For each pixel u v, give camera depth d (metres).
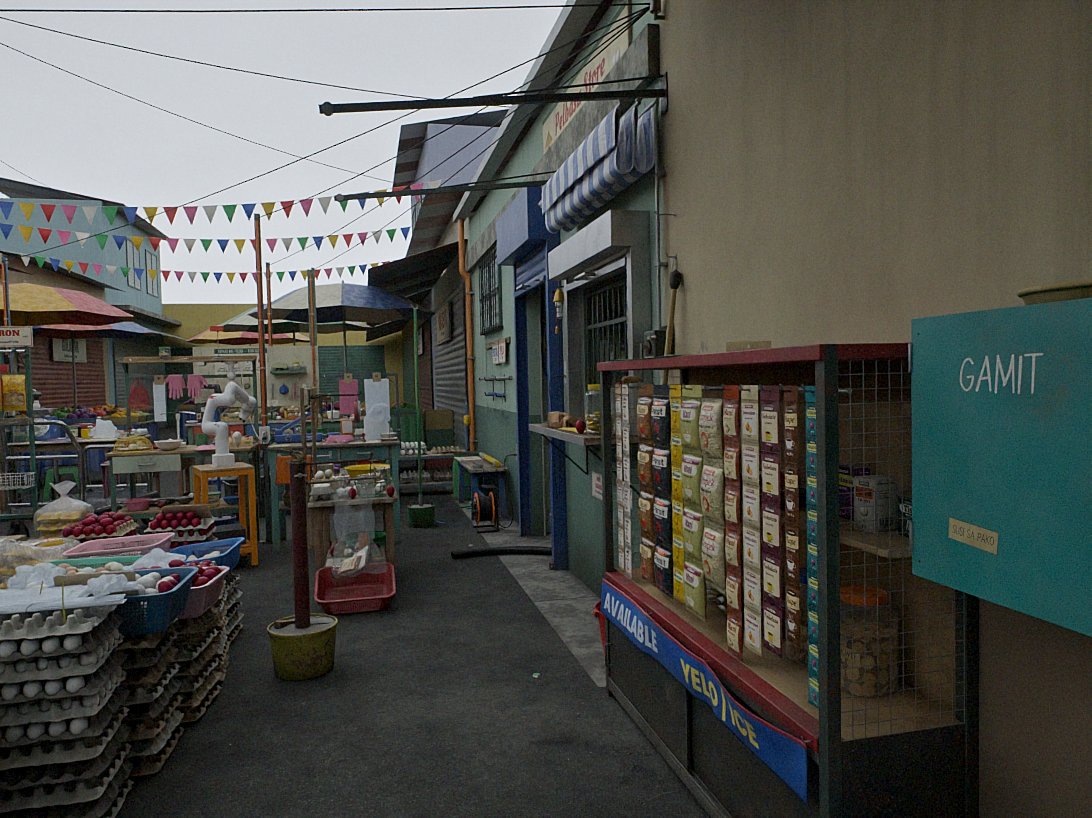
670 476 2.239
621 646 2.622
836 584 1.425
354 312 10.402
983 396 1.186
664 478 2.247
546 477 5.717
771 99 2.190
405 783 2.202
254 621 3.746
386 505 4.063
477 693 2.823
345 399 5.710
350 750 2.408
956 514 1.248
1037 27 1.331
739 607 1.835
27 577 2.839
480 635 3.462
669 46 2.886
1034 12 1.336
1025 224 1.368
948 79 1.534
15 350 4.943
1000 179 1.418
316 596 3.764
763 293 2.268
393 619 3.725
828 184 1.937
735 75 2.393
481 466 6.272
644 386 2.420
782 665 1.827
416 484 7.634
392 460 5.422
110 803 2.009
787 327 2.146
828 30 1.917
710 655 1.909
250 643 3.428
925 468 1.314
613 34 3.439
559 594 4.085
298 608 3.059
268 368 7.684
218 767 2.320
